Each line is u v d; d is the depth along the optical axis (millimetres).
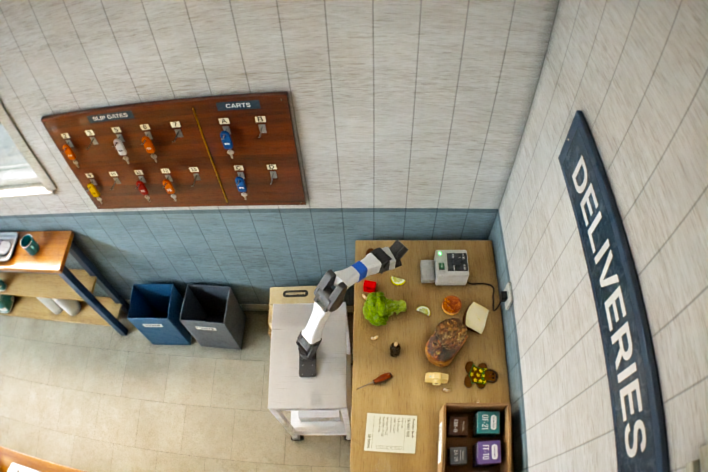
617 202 969
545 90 1400
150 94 1546
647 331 809
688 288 685
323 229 2231
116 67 1434
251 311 3000
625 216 932
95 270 2561
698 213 655
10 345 2883
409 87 1524
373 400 1816
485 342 1918
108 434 2572
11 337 2917
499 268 2044
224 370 2797
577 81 1145
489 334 1935
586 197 1099
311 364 1968
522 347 1677
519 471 1575
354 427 1762
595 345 1068
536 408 1472
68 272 2274
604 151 1023
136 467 2469
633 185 891
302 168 1879
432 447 1705
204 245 2376
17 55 1331
